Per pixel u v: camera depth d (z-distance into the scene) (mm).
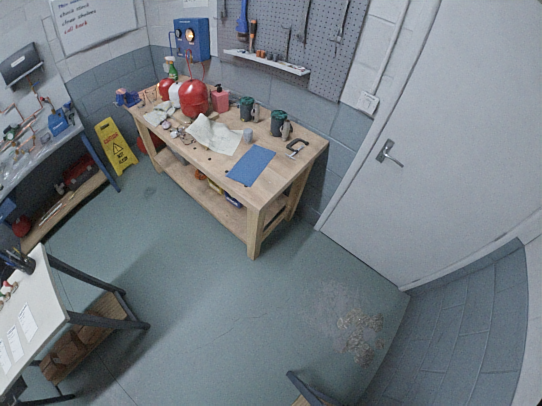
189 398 872
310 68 854
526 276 390
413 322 1114
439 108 590
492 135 464
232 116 1146
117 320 798
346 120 946
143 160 2051
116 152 1761
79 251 1346
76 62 1046
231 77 1246
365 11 514
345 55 704
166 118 1104
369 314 1324
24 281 417
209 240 1599
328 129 1055
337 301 1386
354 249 1566
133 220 1616
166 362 1004
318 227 1693
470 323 606
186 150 946
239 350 1134
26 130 920
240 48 1007
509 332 327
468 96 468
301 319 1297
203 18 944
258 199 813
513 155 417
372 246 1394
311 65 839
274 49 892
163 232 1590
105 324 675
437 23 382
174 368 989
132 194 1775
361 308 1354
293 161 959
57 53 834
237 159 934
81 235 1438
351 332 1241
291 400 931
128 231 1547
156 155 1775
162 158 1757
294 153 976
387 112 762
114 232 1519
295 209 1677
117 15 1048
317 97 967
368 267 1564
